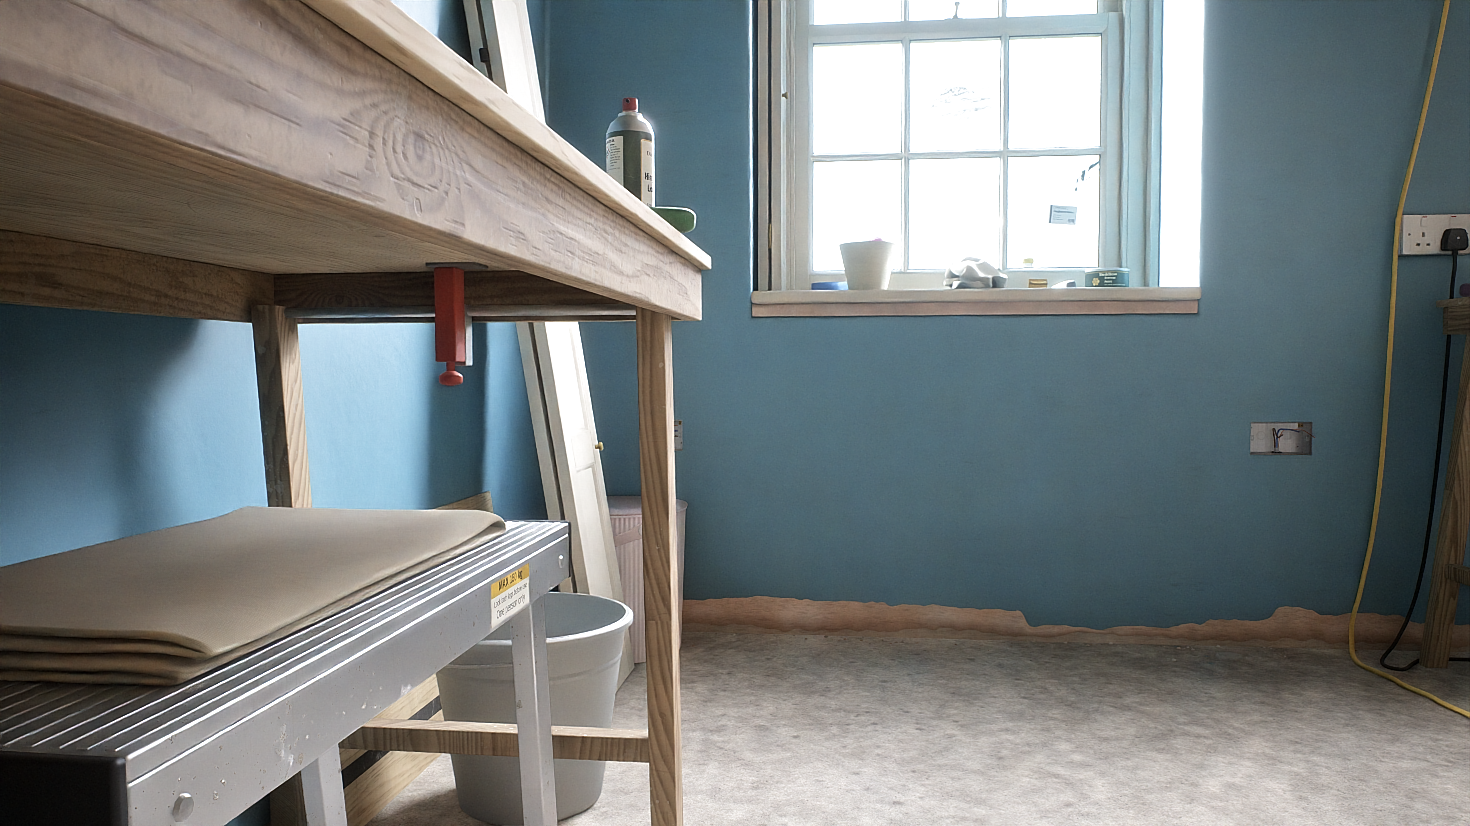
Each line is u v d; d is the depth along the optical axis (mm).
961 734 1772
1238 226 2284
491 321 1171
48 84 216
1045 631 2378
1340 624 2298
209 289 1080
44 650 473
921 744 1725
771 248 2467
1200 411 2313
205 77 269
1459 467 2122
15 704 437
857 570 2425
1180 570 2336
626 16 2425
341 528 809
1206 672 2129
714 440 2450
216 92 274
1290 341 2283
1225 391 2305
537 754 964
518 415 2267
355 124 351
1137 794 1516
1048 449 2358
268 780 472
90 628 484
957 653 2282
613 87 2437
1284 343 2284
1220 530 2321
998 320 2357
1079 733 1774
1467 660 2194
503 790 1403
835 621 2435
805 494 2431
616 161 1078
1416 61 2222
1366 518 2282
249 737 457
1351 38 2236
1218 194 2286
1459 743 1712
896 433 2398
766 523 2445
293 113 312
